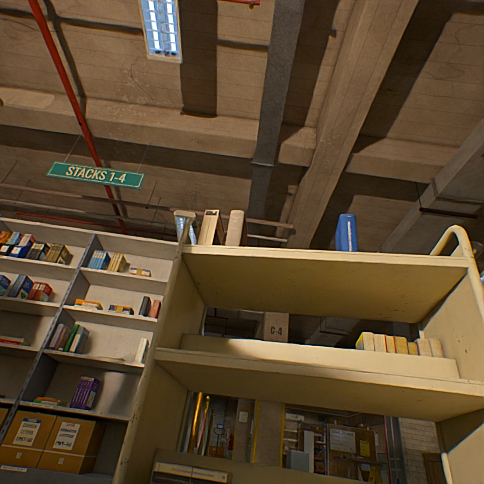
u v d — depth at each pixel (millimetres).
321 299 1217
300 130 3397
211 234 1155
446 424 1039
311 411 14618
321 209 3899
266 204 4529
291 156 3376
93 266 2982
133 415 808
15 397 2599
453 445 994
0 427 2248
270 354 1063
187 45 2902
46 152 4238
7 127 3973
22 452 2169
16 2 2811
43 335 2864
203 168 4117
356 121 2884
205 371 920
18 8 2847
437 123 3212
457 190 3101
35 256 2994
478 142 2713
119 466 752
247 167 4009
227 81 3130
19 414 2279
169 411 1044
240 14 2650
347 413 14700
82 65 3187
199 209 4810
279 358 1053
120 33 2894
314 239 5056
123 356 2811
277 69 2592
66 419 2282
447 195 3168
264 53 2874
